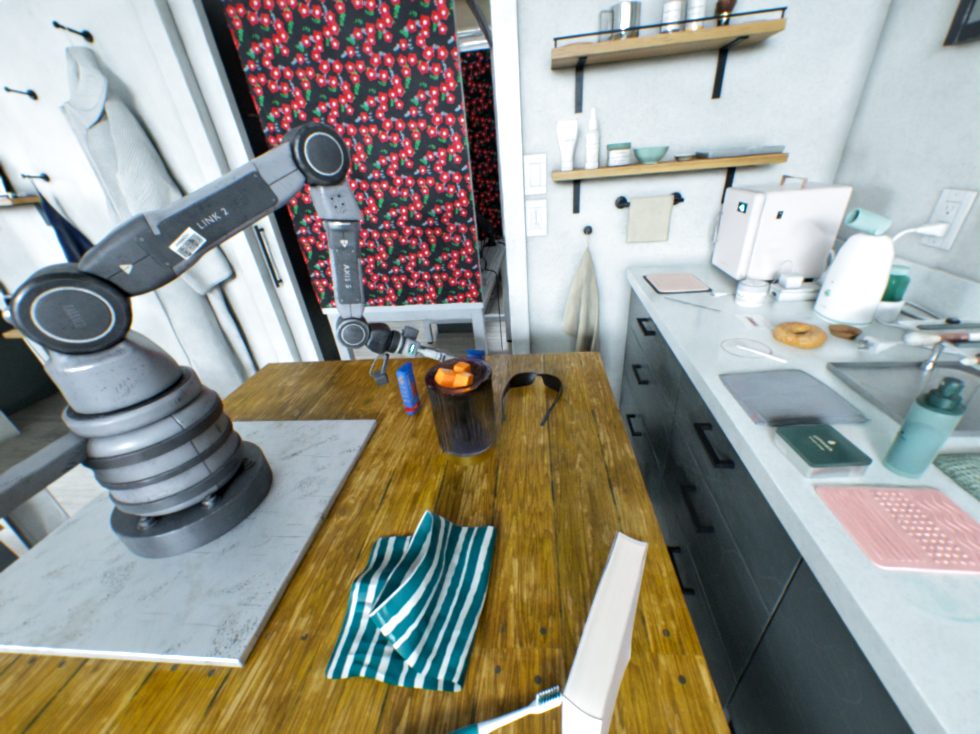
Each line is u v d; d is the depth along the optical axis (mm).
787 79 1030
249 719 382
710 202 1196
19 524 878
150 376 487
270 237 1465
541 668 399
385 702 385
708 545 720
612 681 242
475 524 562
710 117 1090
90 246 1518
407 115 1246
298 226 1471
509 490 613
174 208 468
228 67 1340
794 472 482
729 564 637
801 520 423
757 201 964
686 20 896
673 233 1253
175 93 1209
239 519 577
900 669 305
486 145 2376
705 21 992
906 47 897
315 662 421
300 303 1606
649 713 361
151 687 413
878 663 325
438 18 1116
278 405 896
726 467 617
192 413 523
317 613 468
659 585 464
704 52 1022
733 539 625
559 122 1068
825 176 1127
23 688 422
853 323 801
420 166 1317
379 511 598
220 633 441
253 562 519
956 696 285
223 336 1592
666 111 1095
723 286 1088
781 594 495
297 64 1210
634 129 1125
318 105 1261
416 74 1190
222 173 1321
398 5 1112
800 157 1111
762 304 944
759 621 547
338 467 670
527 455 681
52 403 2706
